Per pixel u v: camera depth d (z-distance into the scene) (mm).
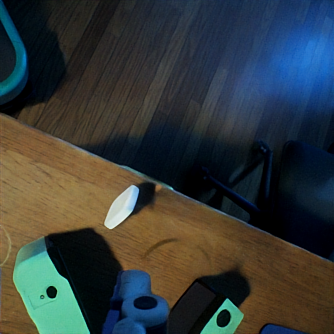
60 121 1012
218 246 376
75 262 307
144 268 336
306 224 811
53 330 240
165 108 1172
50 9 1015
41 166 298
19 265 233
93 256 314
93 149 1052
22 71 755
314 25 1532
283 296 415
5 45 738
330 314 450
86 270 311
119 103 1098
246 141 1324
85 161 315
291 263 424
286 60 1442
